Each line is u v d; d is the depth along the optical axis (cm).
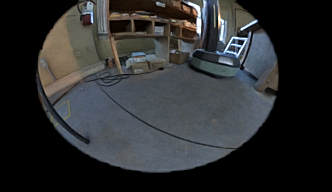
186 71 67.3
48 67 21.0
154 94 39.5
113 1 23.6
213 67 48.7
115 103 32.2
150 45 150.9
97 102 31.1
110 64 84.4
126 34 44.1
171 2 38.7
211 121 20.2
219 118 20.4
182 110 28.4
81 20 27.5
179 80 52.6
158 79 54.7
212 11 27.4
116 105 31.0
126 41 109.0
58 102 21.4
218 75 49.9
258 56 31.1
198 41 193.8
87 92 38.1
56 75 30.5
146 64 63.6
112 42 44.1
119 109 28.8
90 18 32.2
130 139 15.4
